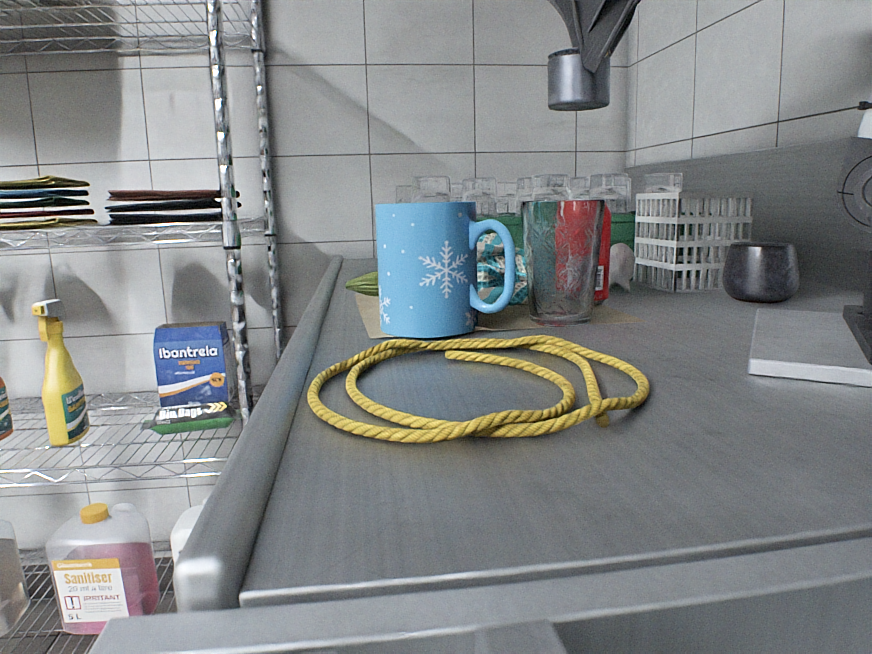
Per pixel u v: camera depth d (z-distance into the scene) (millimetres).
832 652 191
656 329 551
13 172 1268
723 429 307
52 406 1037
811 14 805
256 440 280
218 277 1371
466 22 1324
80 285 1335
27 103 1244
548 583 190
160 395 1252
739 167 973
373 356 449
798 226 844
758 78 931
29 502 1422
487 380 406
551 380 394
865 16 714
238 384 980
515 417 304
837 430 300
